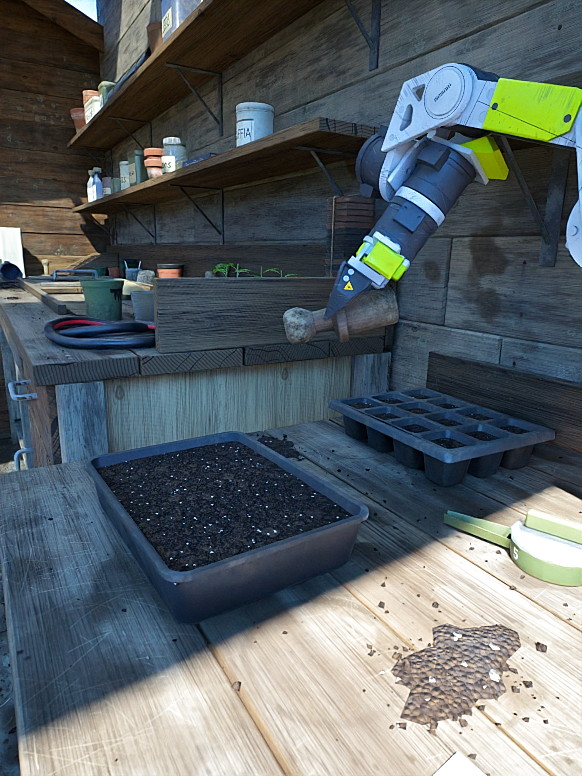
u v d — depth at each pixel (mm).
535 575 417
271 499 451
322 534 386
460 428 621
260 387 918
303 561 391
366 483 583
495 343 819
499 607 383
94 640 341
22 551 439
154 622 359
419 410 707
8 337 1562
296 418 973
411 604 382
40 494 542
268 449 542
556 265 719
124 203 2145
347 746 271
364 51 1002
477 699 301
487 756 268
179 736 274
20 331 953
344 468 626
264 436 723
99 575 409
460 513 491
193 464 523
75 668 318
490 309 820
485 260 818
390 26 936
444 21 835
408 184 525
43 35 2621
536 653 339
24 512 504
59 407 730
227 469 513
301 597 388
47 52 2644
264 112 1157
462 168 509
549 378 714
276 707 294
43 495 540
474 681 310
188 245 1831
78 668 318
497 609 381
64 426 724
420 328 955
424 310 941
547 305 737
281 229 1338
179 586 335
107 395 784
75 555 435
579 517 519
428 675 315
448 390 870
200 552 369
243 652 334
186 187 1561
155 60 1439
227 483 483
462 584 409
